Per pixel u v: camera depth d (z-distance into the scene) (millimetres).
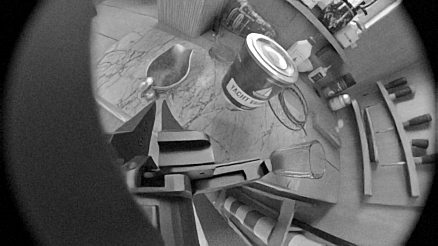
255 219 517
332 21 199
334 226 259
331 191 295
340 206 285
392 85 193
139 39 209
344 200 283
